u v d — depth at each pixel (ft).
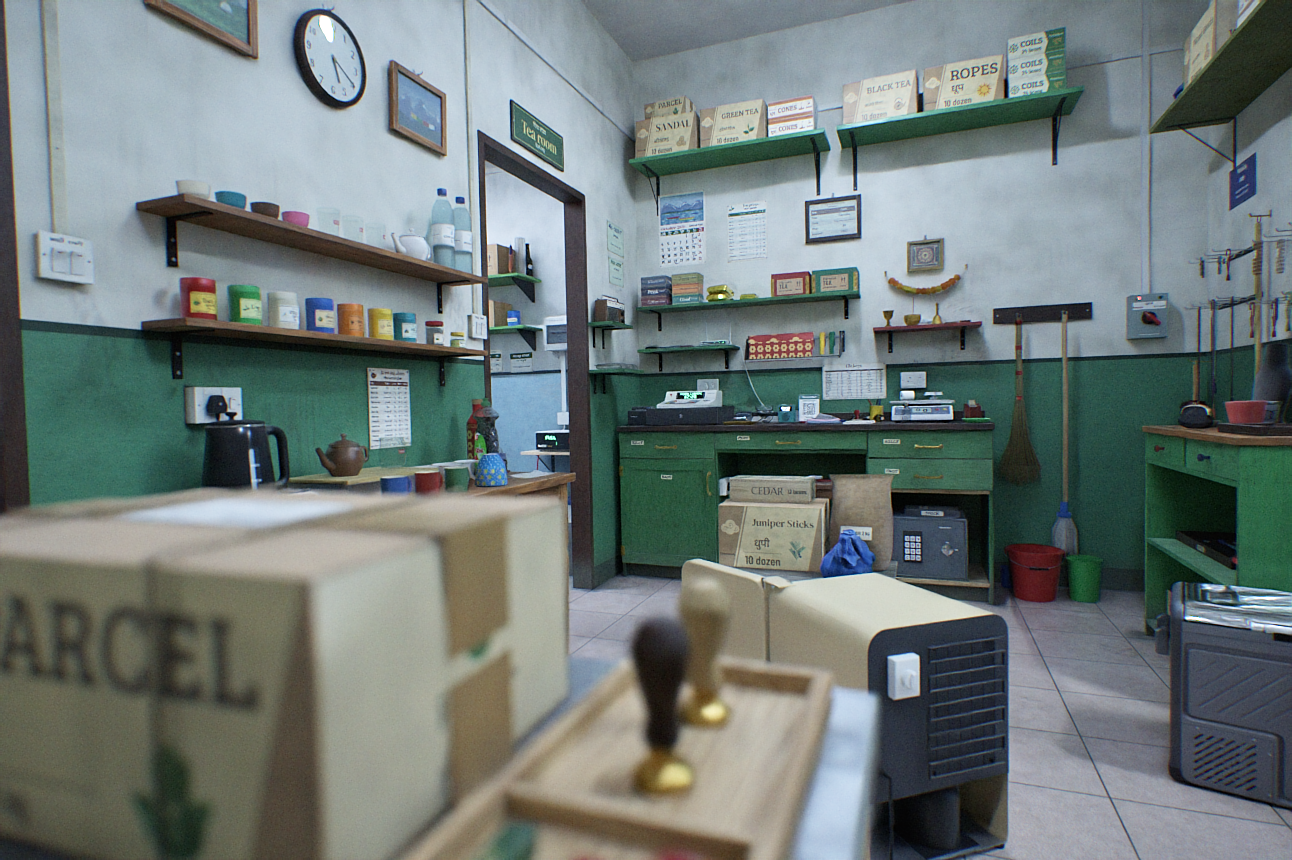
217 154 5.803
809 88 13.086
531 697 1.109
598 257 12.742
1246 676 5.511
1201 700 5.688
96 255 4.941
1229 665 5.572
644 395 14.553
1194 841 5.053
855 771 0.985
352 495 1.345
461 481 6.598
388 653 0.789
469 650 0.937
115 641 0.778
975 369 12.239
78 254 4.730
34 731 0.829
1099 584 10.922
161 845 0.754
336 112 6.999
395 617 0.802
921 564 11.338
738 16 12.739
